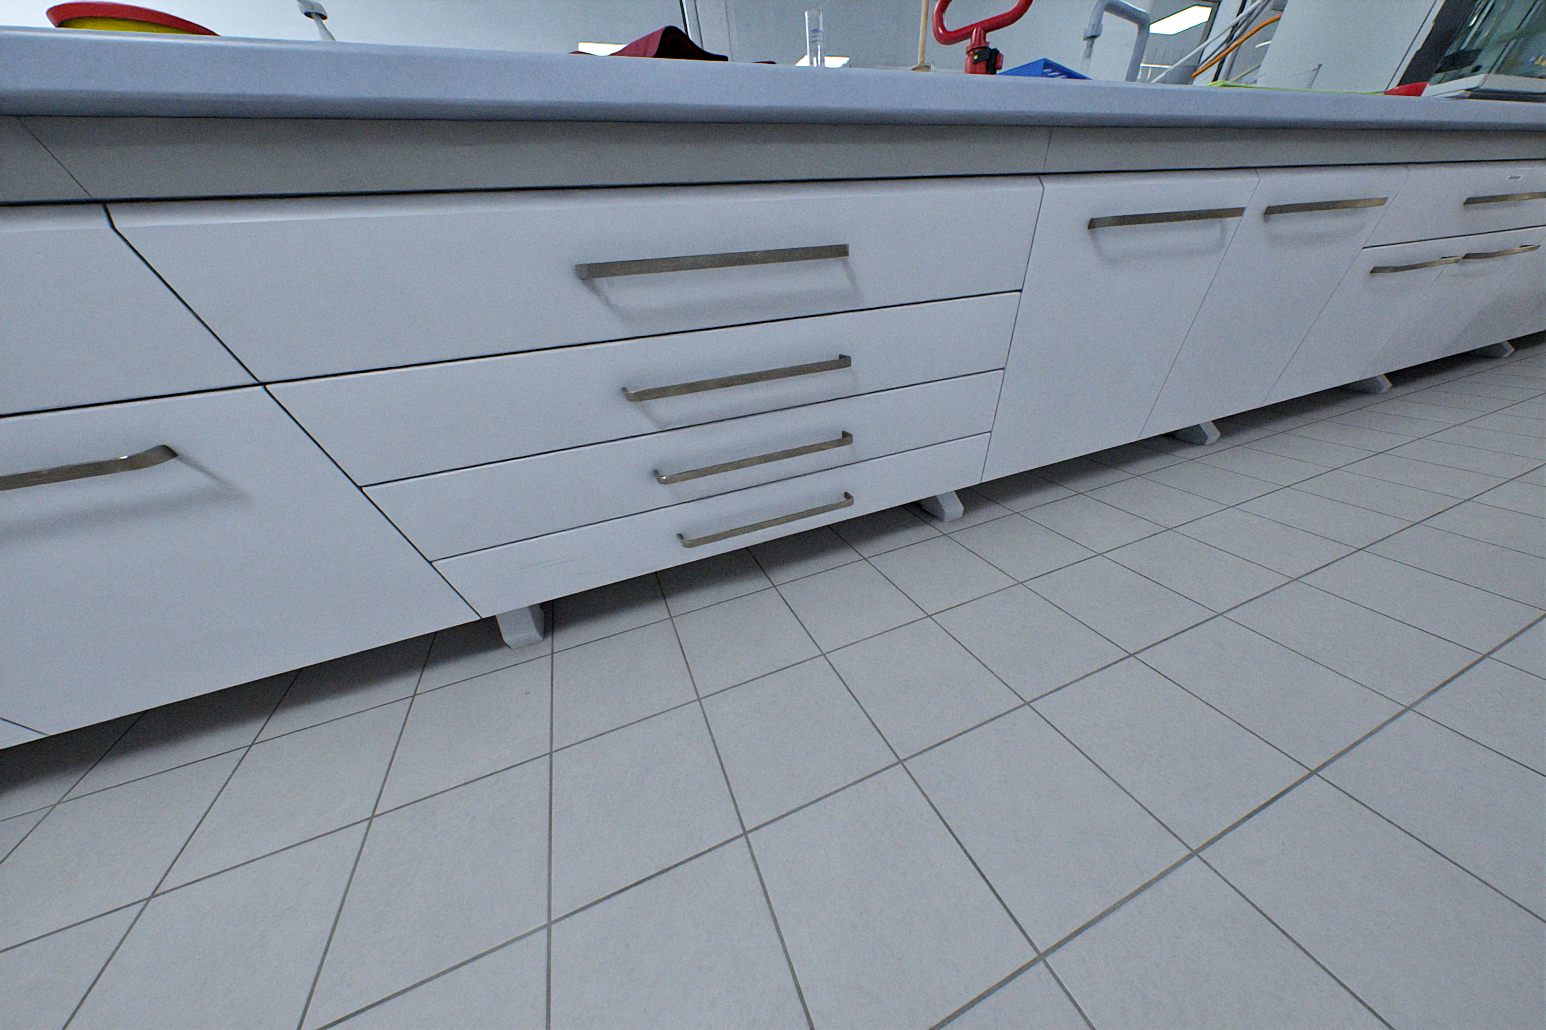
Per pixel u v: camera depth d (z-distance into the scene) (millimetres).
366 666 764
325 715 680
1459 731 533
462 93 335
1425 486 1010
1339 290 986
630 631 791
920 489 851
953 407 758
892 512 1087
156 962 434
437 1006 393
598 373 517
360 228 379
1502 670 598
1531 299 1422
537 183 410
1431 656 625
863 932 415
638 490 626
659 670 708
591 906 447
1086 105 512
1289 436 1299
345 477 483
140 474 419
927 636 728
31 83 270
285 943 440
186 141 327
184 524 454
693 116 410
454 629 831
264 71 298
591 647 763
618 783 554
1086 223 644
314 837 525
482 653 770
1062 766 532
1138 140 607
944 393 732
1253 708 578
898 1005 373
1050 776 523
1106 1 839
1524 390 1475
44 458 389
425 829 524
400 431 477
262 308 385
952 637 722
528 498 573
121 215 334
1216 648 665
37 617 454
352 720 668
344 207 373
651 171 435
